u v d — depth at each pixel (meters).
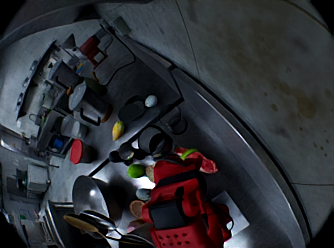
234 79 0.143
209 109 0.246
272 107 0.103
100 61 0.883
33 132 1.568
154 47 0.348
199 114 0.369
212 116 0.261
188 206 0.085
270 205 0.191
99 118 0.489
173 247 0.068
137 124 0.460
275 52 0.057
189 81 0.261
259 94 0.114
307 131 0.058
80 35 1.214
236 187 0.262
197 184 0.112
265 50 0.066
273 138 0.129
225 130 0.239
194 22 0.116
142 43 0.431
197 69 0.225
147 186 0.355
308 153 0.062
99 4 0.376
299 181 0.085
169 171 0.164
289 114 0.079
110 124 0.521
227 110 0.206
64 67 0.404
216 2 0.064
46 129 1.325
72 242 0.581
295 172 0.094
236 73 0.130
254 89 0.117
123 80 0.613
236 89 0.155
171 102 0.440
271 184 0.143
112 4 0.260
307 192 0.062
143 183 0.364
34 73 0.952
